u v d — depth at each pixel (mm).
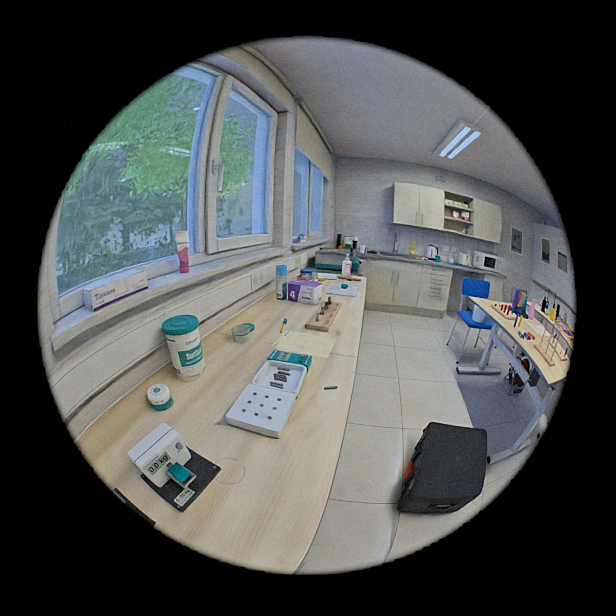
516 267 2830
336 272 2106
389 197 3254
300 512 258
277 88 945
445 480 640
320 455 388
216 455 363
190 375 577
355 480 936
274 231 1564
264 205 1418
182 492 241
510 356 1222
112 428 328
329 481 326
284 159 1369
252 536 193
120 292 432
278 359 679
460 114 964
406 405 1495
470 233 2860
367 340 2510
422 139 1921
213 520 209
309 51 591
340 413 506
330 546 515
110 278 445
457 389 1587
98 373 347
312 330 947
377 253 3182
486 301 1585
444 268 2846
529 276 2741
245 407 476
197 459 328
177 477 239
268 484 314
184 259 707
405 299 3158
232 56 402
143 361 551
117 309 413
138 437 343
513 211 2507
